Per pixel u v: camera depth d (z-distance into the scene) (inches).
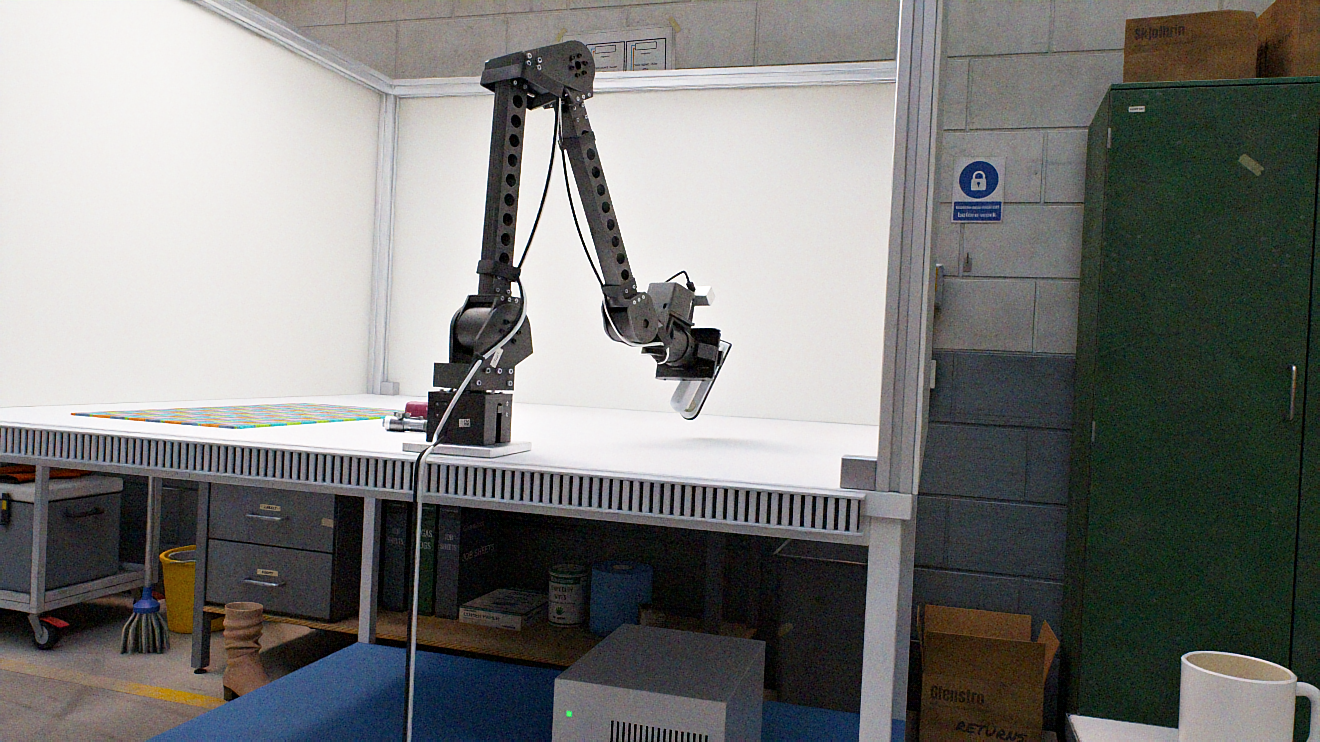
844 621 105.81
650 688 62.87
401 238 106.38
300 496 114.83
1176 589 93.06
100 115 70.81
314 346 96.49
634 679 64.48
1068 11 113.23
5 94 63.61
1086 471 97.82
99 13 70.29
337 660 99.19
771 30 123.68
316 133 95.11
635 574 113.76
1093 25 112.42
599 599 114.39
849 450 62.99
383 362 106.29
